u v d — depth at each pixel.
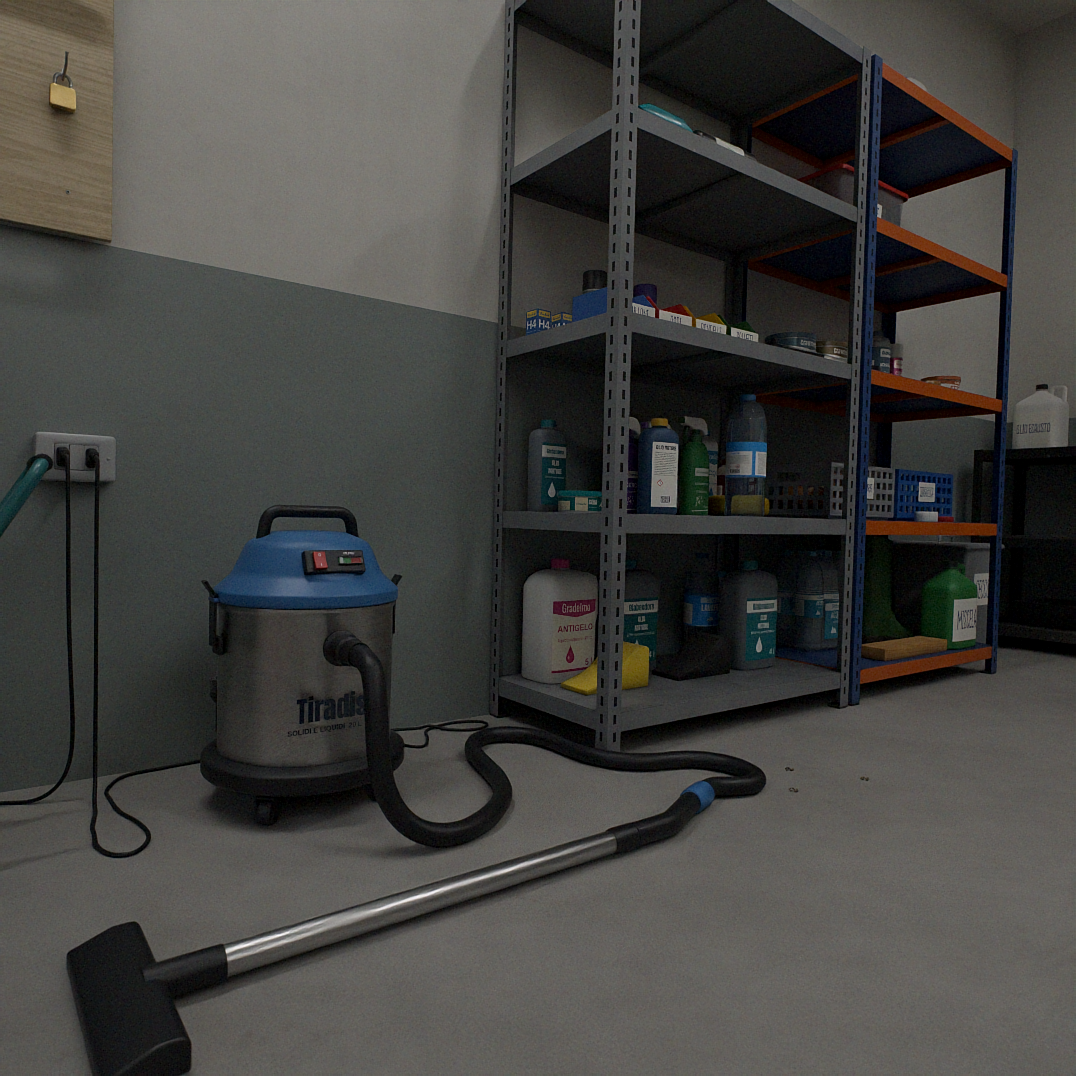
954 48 3.301
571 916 1.011
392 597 1.381
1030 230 3.600
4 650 1.388
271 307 1.644
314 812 1.336
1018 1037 0.793
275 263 1.647
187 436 1.555
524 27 1.999
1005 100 3.596
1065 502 3.483
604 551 1.652
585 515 1.705
